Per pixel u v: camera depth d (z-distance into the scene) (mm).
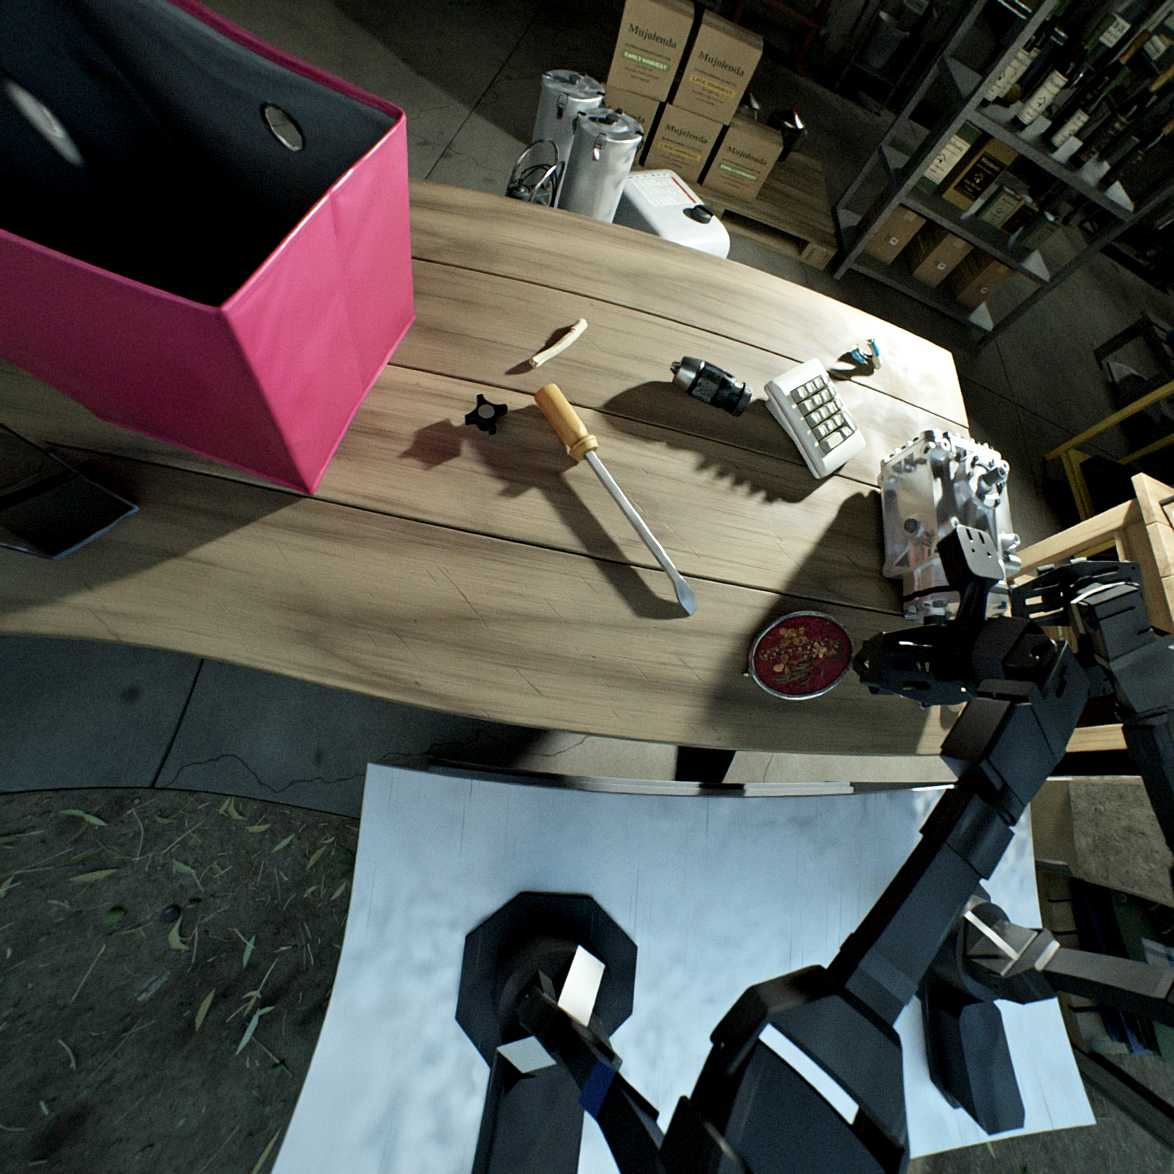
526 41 2372
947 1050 604
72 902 844
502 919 528
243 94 399
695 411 718
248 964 876
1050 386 2701
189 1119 809
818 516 721
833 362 848
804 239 2140
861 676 411
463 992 485
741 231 2169
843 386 834
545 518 597
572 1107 445
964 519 629
